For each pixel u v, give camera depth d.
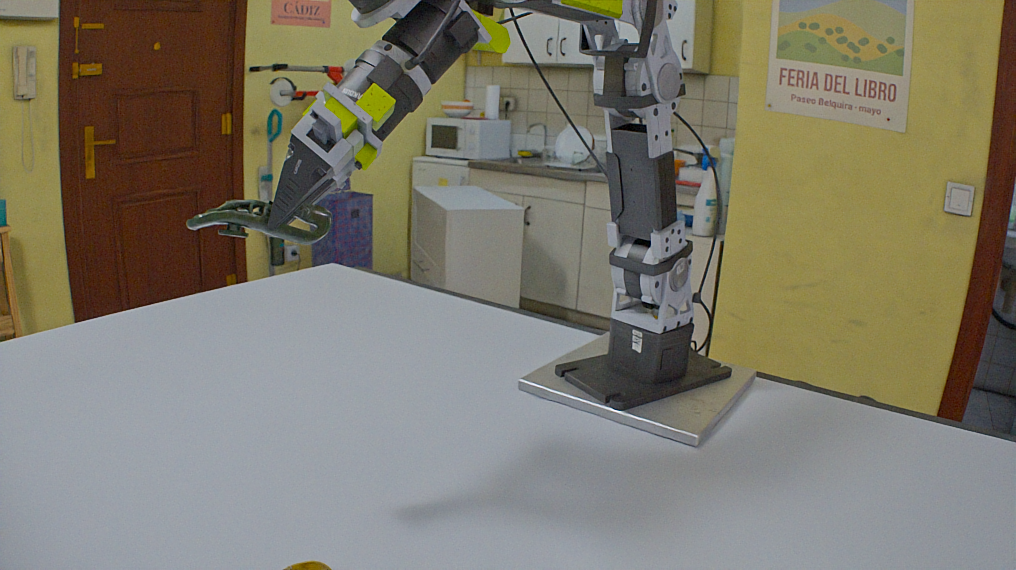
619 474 0.629
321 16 3.408
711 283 1.969
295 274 1.280
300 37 3.333
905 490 0.580
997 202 1.384
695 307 2.016
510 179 3.772
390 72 0.457
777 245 1.808
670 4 0.651
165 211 2.903
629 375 0.803
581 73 4.005
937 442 0.676
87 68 2.373
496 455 0.657
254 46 3.109
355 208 3.534
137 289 2.849
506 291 2.957
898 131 1.530
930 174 1.499
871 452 0.663
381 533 0.519
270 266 3.437
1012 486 0.565
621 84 0.654
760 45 1.710
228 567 0.451
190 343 0.890
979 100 1.371
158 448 0.606
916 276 1.575
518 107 4.329
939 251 1.522
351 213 3.514
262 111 3.254
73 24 2.266
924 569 0.454
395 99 0.473
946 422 0.733
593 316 3.704
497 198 3.142
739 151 1.819
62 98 2.317
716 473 0.631
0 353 0.776
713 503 0.578
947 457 0.639
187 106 2.874
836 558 0.485
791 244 1.782
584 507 0.572
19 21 2.076
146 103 2.684
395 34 0.472
